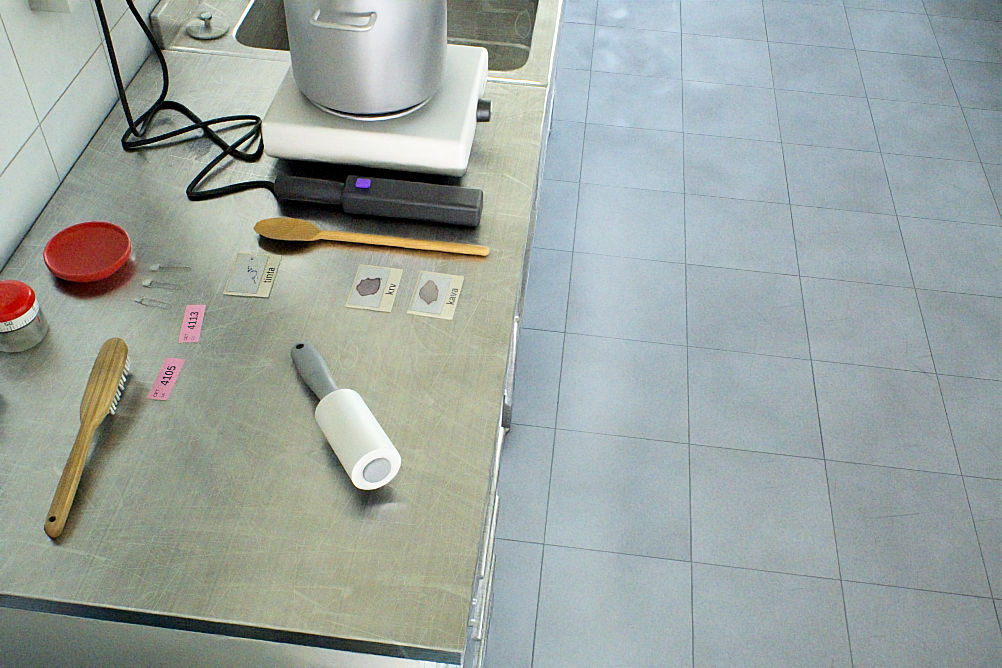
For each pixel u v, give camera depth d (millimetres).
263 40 1733
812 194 2825
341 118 1304
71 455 971
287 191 1269
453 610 901
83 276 1152
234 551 934
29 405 1043
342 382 1082
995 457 2199
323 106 1314
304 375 1058
